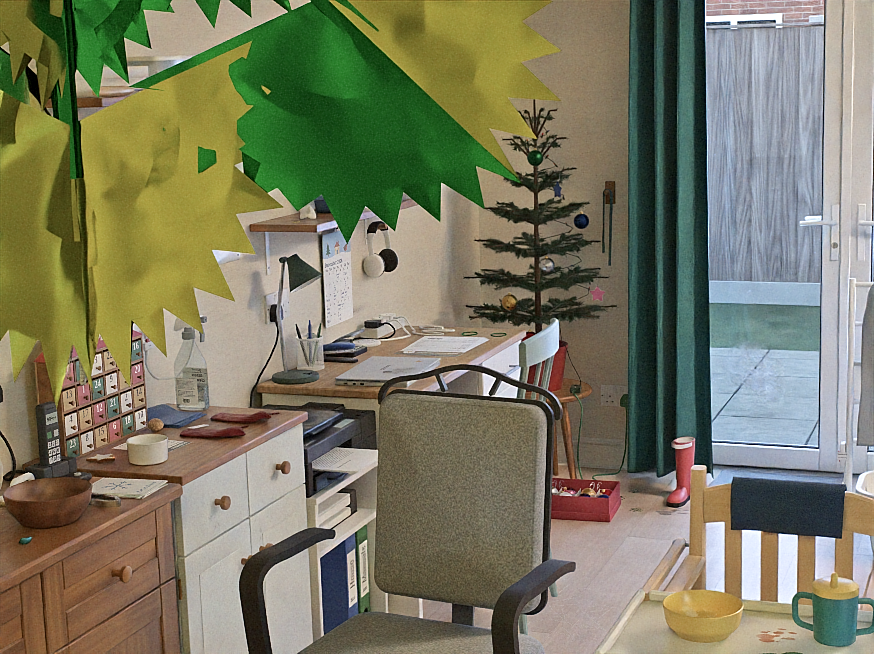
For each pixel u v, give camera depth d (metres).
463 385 4.740
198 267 0.598
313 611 3.866
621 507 5.569
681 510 5.510
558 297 6.072
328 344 4.620
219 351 4.155
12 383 3.295
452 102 0.597
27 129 0.572
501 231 6.109
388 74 0.593
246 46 0.586
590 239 5.982
